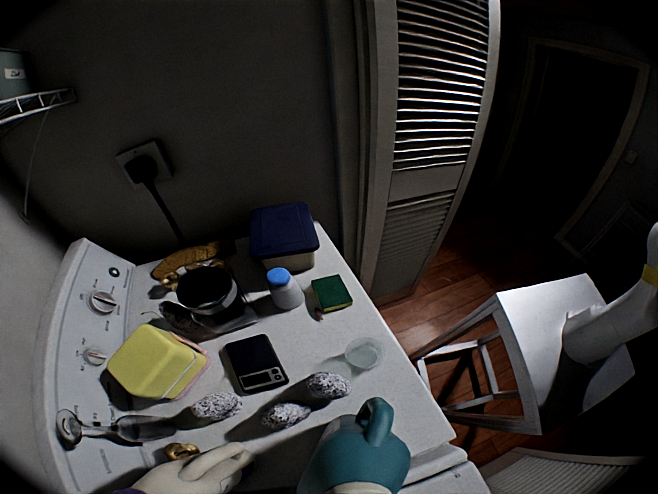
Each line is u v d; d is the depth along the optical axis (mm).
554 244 1632
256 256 440
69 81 200
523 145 1683
